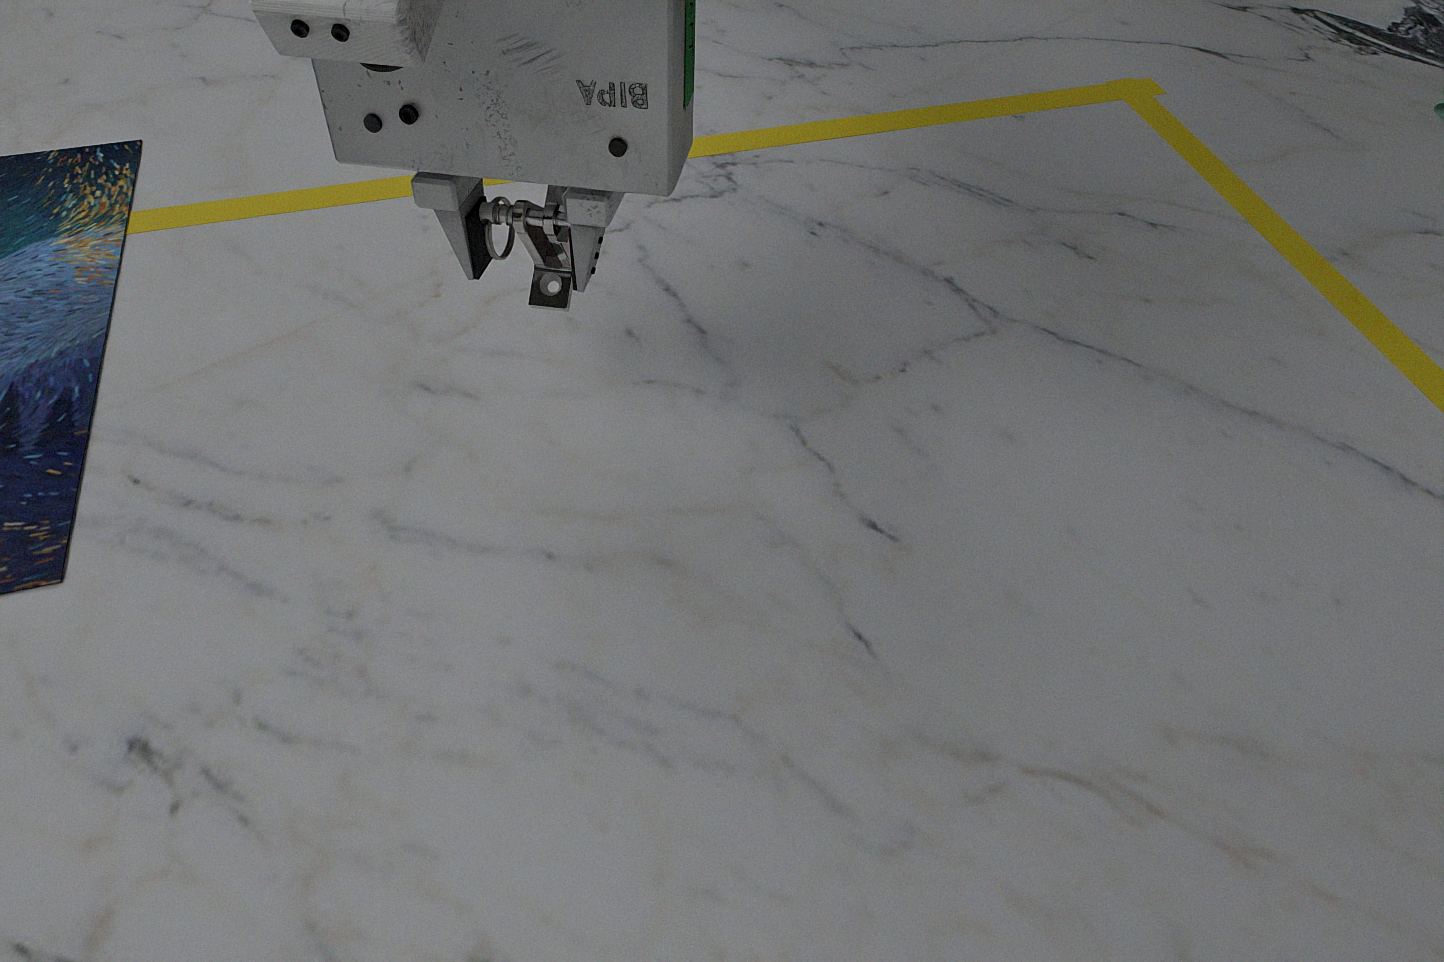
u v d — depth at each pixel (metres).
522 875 0.299
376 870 0.300
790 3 0.671
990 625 0.359
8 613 0.354
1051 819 0.314
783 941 0.289
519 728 0.330
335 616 0.356
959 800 0.317
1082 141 0.567
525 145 0.322
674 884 0.299
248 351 0.443
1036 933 0.292
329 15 0.209
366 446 0.408
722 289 0.477
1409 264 0.500
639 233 0.504
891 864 0.304
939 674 0.346
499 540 0.379
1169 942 0.291
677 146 0.326
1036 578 0.373
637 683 0.341
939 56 0.628
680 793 0.317
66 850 0.302
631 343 0.451
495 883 0.298
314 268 0.481
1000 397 0.434
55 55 0.607
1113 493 0.400
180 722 0.329
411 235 0.499
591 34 0.295
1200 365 0.449
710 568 0.373
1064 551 0.381
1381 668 0.351
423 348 0.447
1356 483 0.406
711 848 0.306
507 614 0.358
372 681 0.340
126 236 0.495
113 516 0.383
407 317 0.460
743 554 0.377
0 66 0.598
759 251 0.496
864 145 0.560
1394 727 0.336
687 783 0.319
